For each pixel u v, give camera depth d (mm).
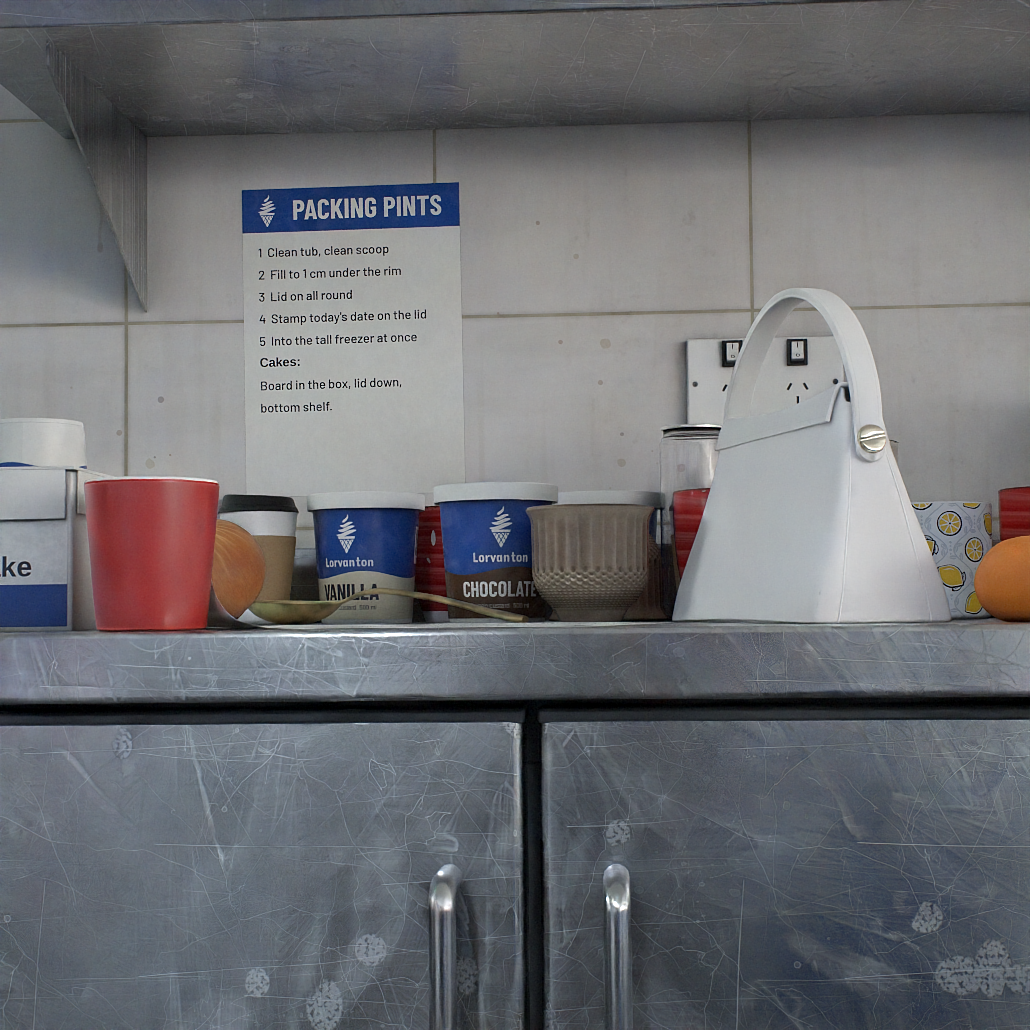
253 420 1636
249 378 1638
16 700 965
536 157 1633
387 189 1640
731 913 953
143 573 995
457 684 950
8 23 1347
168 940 972
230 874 972
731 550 1149
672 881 956
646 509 1231
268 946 968
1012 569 973
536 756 1014
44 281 1657
